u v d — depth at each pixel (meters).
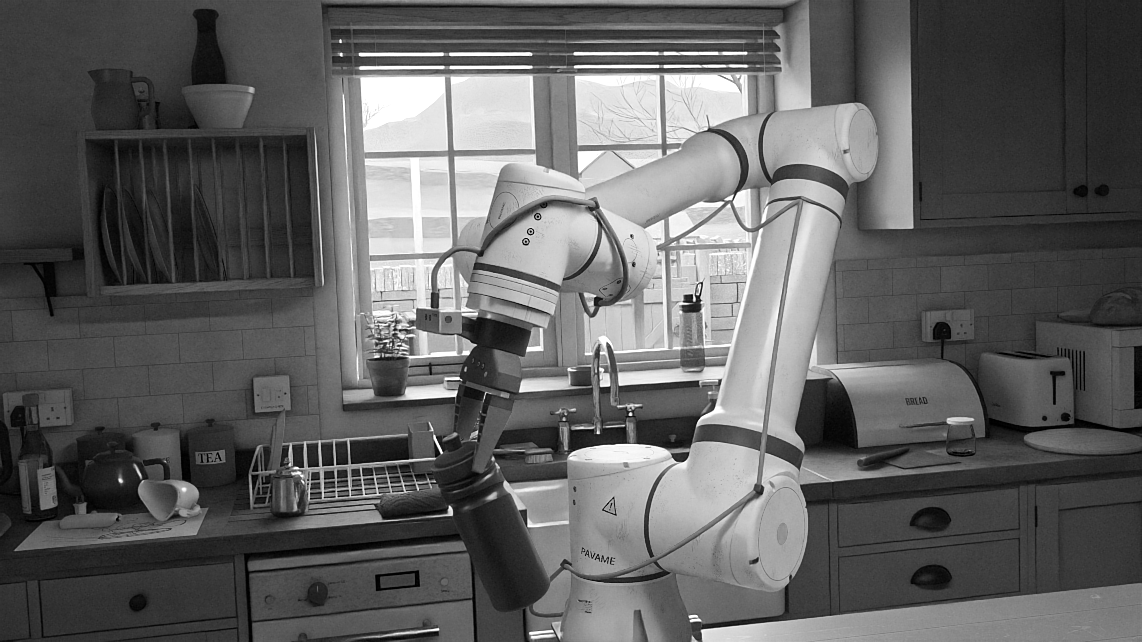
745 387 1.595
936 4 2.836
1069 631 1.778
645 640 1.651
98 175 2.558
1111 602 1.903
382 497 2.425
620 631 1.628
